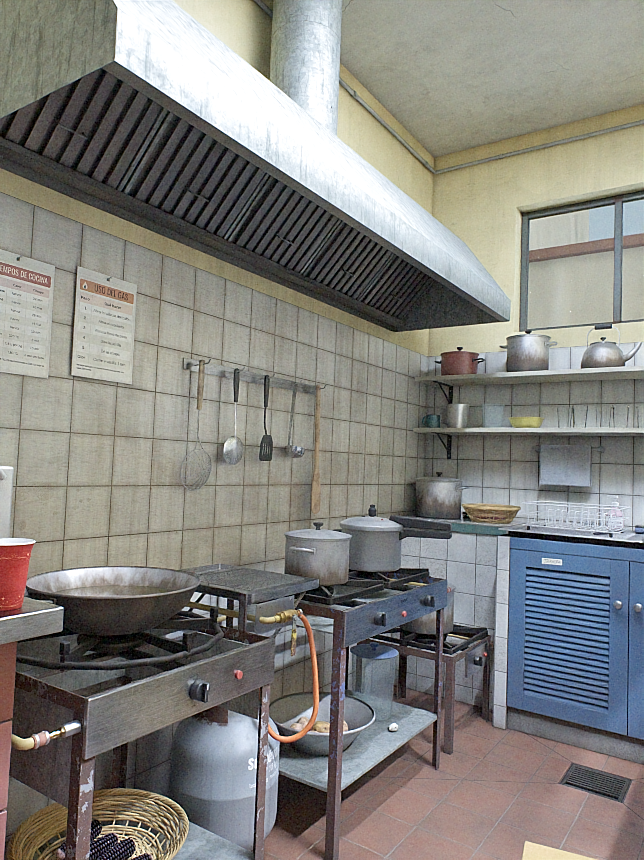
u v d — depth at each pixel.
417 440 3.644
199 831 1.649
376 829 2.008
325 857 1.839
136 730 1.220
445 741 2.568
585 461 3.153
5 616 1.003
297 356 2.685
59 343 1.765
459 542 3.200
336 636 1.868
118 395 1.930
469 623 3.143
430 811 2.126
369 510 2.454
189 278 2.171
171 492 2.106
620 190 3.266
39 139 1.635
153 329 2.041
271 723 1.861
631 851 1.944
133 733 1.215
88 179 1.771
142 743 2.008
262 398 2.494
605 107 3.230
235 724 1.767
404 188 3.502
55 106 1.600
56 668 1.258
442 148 3.707
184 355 2.153
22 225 1.675
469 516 3.302
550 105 3.232
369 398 3.188
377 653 2.394
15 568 1.042
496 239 3.570
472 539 3.163
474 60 2.901
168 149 1.867
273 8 2.378
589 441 3.223
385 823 2.043
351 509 3.048
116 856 1.472
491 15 2.611
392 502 3.393
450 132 3.528
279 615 1.657
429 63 2.936
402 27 2.703
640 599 2.559
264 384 2.439
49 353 1.729
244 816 1.714
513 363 3.238
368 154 3.175
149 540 2.030
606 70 2.935
